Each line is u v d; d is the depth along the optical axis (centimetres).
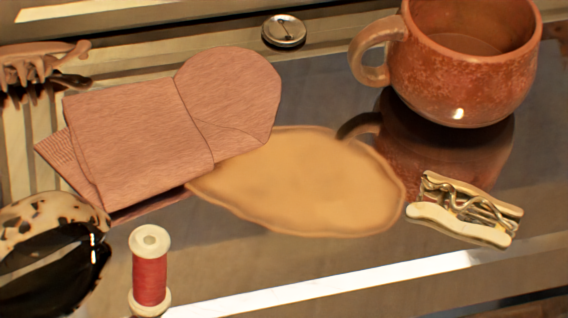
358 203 75.2
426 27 83.5
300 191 75.5
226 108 79.5
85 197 73.6
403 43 77.0
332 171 76.8
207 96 80.1
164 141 75.9
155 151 75.1
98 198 73.5
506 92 76.8
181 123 77.4
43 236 69.4
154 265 65.3
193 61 82.3
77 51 79.8
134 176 73.3
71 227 70.6
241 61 82.7
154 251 64.7
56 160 75.3
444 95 76.5
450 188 75.2
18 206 66.7
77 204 68.1
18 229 65.7
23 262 67.9
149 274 65.8
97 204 73.2
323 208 74.7
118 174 73.5
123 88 79.2
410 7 79.4
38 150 75.8
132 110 78.1
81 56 80.3
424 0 81.2
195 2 83.7
